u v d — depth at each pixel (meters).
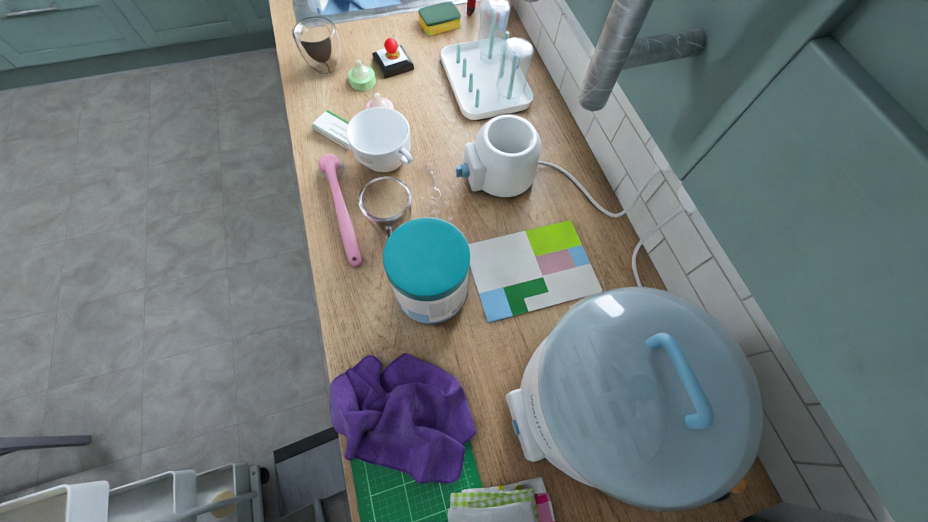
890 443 0.119
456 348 0.651
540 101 0.893
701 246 0.604
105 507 0.736
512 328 0.670
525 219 0.761
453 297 0.579
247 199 1.802
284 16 0.976
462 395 0.608
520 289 0.697
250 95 2.066
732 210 0.152
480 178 0.732
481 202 0.773
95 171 1.829
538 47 0.953
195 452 1.369
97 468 1.337
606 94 0.150
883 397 0.117
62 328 1.525
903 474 0.118
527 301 0.688
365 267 0.705
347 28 0.967
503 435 0.599
